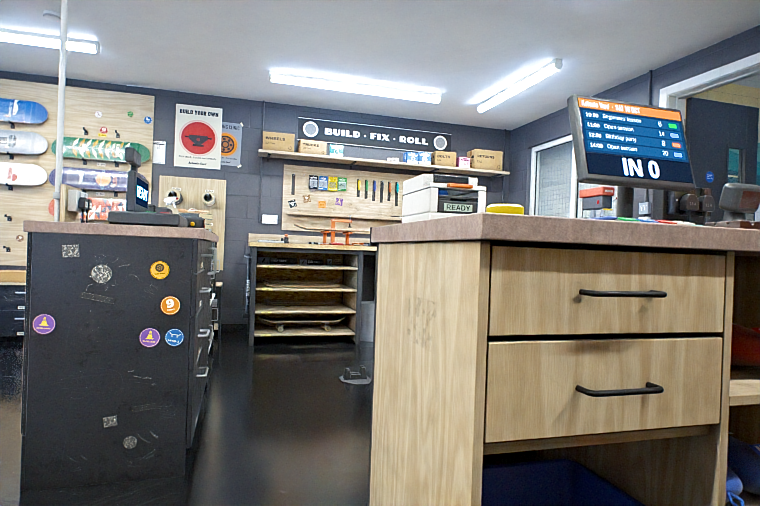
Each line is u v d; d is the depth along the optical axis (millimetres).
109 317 1699
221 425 2291
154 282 1738
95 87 4388
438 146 5323
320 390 2917
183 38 3411
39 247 1637
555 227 734
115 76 4244
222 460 1918
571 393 769
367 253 4427
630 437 827
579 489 1138
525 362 745
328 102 4773
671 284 822
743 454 1030
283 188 4839
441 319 847
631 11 2821
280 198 4858
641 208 3680
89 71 4142
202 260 2033
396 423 1058
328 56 3637
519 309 741
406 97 4313
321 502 1626
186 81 4308
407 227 1004
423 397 914
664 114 1317
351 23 3095
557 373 761
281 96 4637
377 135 5128
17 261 4218
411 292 996
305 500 1636
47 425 1650
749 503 1000
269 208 4829
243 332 4769
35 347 1637
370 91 4212
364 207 5074
